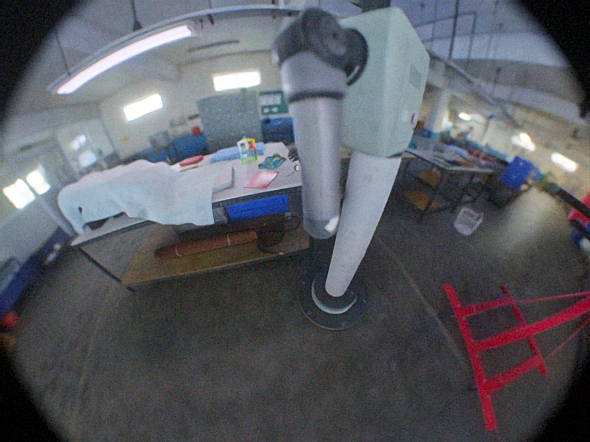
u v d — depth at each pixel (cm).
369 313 96.3
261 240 126.9
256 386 65.6
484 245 128.3
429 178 229.9
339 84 17.0
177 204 69.0
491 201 204.3
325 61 15.1
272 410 55.8
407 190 226.6
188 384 61.0
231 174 87.7
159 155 396.5
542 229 133.8
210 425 45.4
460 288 97.4
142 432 30.4
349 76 21.2
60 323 57.8
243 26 159.9
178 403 50.9
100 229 61.7
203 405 53.4
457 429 29.0
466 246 130.9
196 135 403.1
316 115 19.9
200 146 431.0
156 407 45.1
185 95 311.2
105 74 120.8
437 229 154.8
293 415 53.8
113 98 217.7
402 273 117.3
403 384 59.0
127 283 92.6
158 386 55.3
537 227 140.0
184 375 64.7
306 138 22.8
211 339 84.9
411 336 79.7
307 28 11.4
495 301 70.0
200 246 114.0
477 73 175.7
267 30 187.1
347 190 47.3
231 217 141.9
